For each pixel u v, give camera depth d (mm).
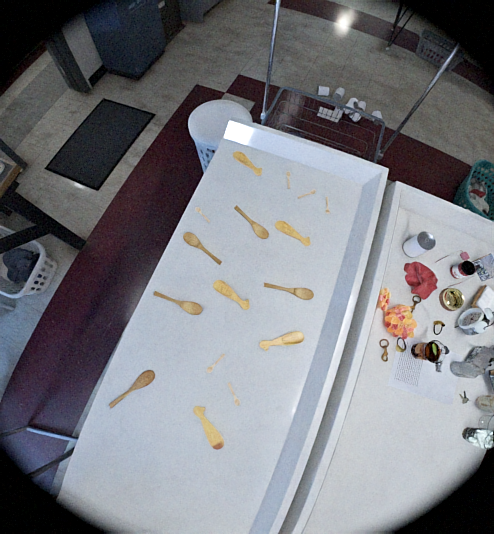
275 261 1081
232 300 1030
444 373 980
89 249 1929
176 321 999
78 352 1725
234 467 867
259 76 2487
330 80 2518
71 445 1553
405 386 963
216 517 813
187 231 1102
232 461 872
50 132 2223
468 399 948
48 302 1807
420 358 947
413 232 1144
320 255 1096
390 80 2576
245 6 2869
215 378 949
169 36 2602
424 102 2513
